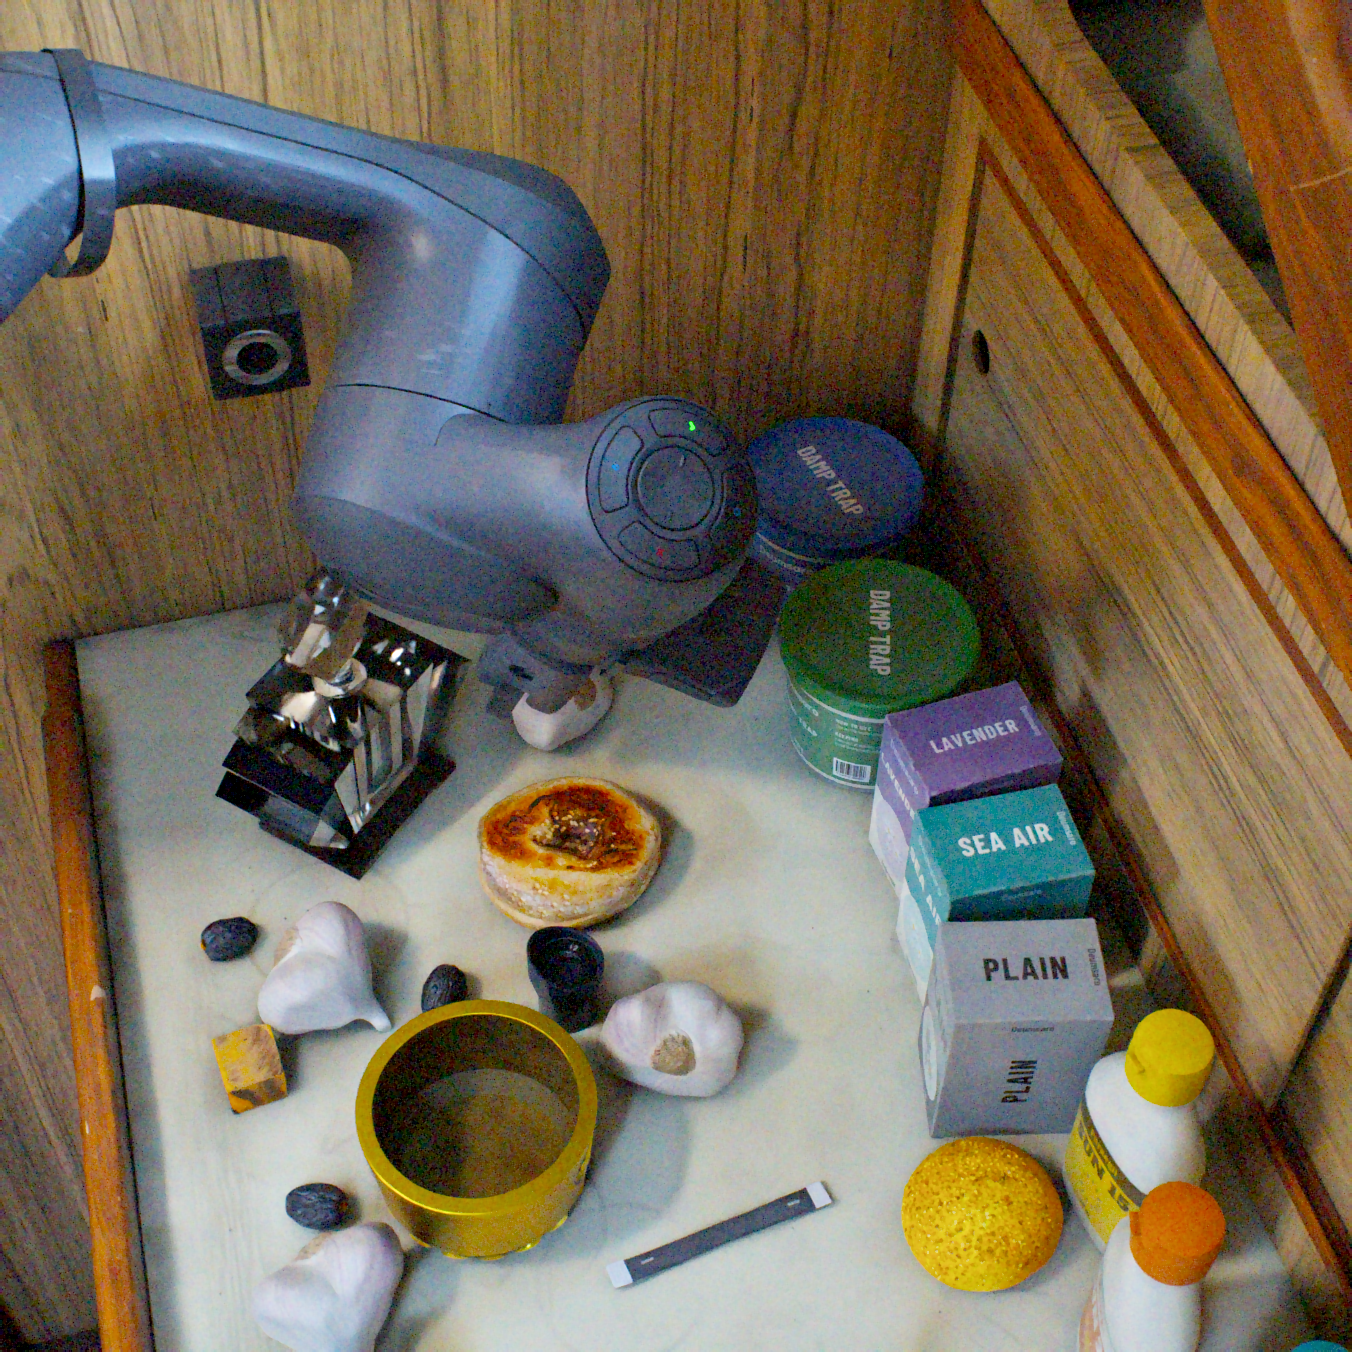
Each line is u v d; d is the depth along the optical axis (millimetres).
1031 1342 954
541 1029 978
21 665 1233
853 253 1170
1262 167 533
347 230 823
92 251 759
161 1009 1062
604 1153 1013
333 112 1016
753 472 808
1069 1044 959
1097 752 1096
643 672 943
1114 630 1043
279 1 966
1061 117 973
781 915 1104
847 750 1128
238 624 1234
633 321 1164
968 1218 955
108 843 1129
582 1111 951
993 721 1055
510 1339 952
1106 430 1005
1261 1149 976
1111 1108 922
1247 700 914
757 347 1202
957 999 949
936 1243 956
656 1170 1007
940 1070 981
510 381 812
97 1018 1018
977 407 1173
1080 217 954
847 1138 1020
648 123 1070
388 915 1101
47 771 1120
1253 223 941
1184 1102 887
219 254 1059
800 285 1177
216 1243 980
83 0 941
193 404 1125
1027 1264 957
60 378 1089
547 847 1091
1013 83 1000
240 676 1208
